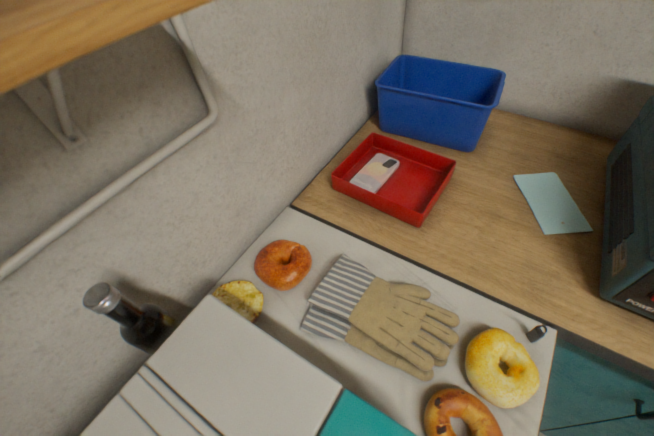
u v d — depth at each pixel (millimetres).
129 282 432
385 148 819
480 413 401
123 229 395
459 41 858
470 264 590
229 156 509
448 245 621
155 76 357
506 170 752
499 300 541
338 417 296
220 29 406
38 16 141
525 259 588
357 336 503
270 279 563
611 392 631
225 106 463
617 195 590
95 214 357
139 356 499
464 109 710
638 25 624
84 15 140
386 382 467
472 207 682
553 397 792
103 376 450
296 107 615
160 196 425
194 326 366
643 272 429
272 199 665
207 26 388
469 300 543
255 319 527
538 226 636
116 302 319
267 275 566
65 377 396
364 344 495
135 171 365
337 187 728
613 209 585
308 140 699
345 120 819
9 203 281
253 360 336
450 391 425
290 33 521
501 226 643
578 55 726
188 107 410
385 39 841
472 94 859
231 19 414
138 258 431
